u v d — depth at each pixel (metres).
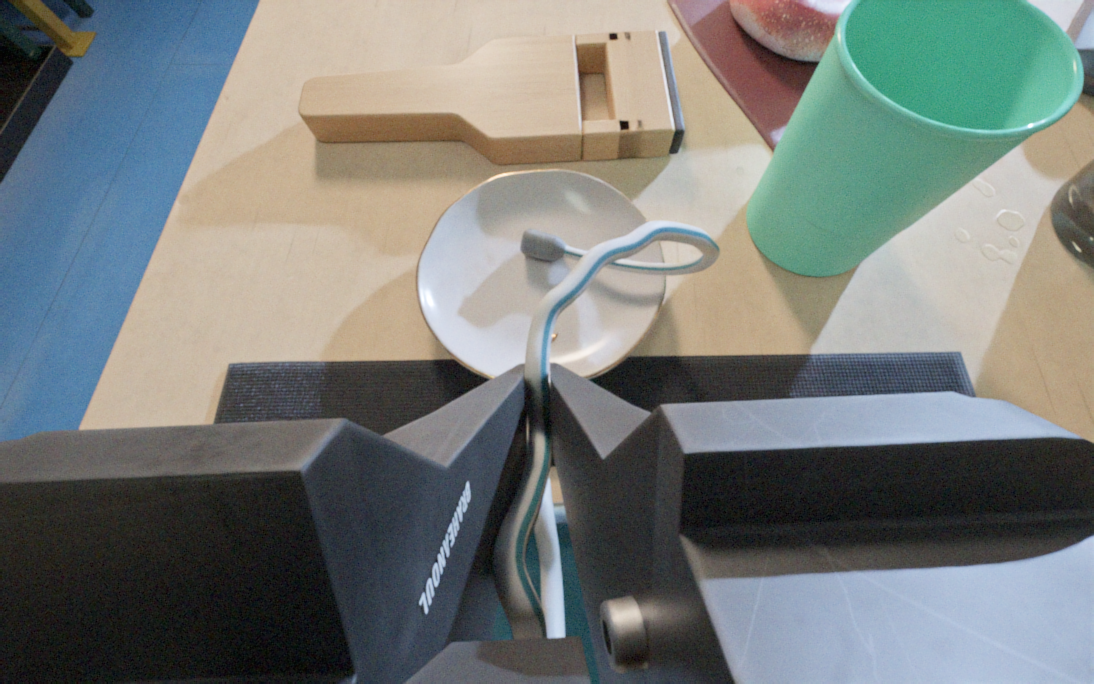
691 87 0.274
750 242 0.234
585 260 0.105
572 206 0.236
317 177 0.257
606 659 0.060
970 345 0.211
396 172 0.256
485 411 0.070
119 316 1.179
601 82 0.277
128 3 1.637
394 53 0.291
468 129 0.246
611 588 0.053
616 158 0.254
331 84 0.255
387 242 0.240
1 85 1.493
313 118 0.248
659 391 0.203
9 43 1.400
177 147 1.383
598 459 0.053
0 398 1.106
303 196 0.252
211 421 0.207
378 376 0.209
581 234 0.231
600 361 0.198
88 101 1.464
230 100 0.280
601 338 0.208
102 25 1.597
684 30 0.291
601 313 0.214
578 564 0.076
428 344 0.218
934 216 0.237
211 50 1.536
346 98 0.251
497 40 0.264
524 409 0.095
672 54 0.285
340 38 0.298
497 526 0.073
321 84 0.255
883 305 0.219
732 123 0.263
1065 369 0.206
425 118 0.247
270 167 0.260
